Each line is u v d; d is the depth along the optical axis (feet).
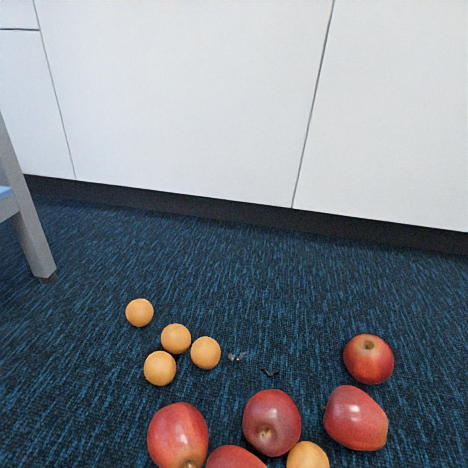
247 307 1.938
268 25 1.748
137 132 2.291
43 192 3.102
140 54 1.972
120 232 2.597
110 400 1.391
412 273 2.321
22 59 2.136
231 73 1.934
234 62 1.894
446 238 2.527
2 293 1.921
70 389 1.423
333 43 1.737
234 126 2.125
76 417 1.318
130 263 2.250
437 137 1.908
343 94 1.877
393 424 1.361
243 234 2.672
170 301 1.947
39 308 1.834
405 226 2.539
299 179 2.255
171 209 2.911
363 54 1.738
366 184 2.176
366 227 2.617
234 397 1.436
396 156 2.025
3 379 1.443
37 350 1.589
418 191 2.129
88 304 1.885
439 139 1.913
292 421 1.152
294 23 1.719
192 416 1.131
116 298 1.943
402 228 2.555
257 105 2.015
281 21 1.725
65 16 1.924
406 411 1.414
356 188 2.208
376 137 1.982
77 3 1.869
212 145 2.236
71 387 1.431
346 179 2.184
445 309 2.005
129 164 2.463
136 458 1.200
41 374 1.477
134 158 2.423
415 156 2.000
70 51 2.043
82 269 2.163
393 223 2.546
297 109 1.981
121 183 2.584
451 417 1.396
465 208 2.130
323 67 1.816
